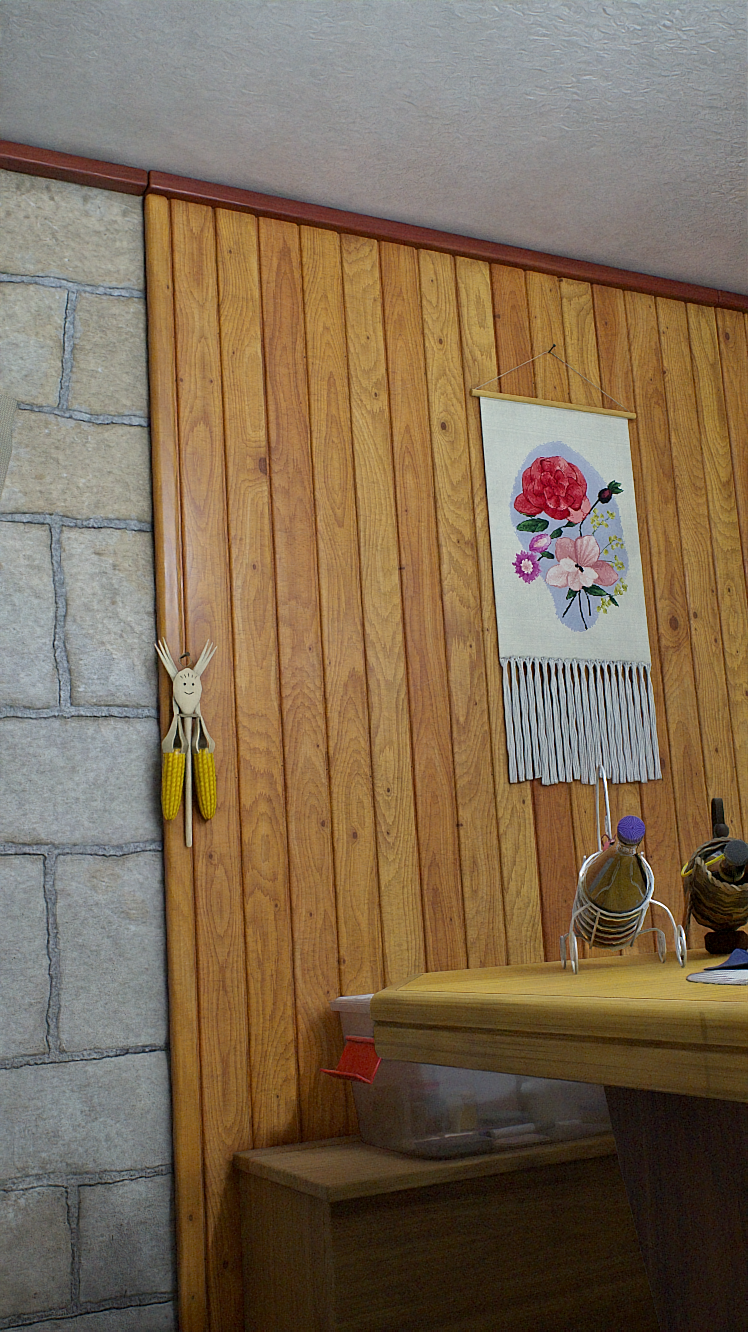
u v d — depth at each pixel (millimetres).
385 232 2870
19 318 2504
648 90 2480
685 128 2610
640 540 3073
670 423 3186
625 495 3065
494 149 2642
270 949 2472
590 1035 1181
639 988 1292
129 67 2323
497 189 2790
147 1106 2340
